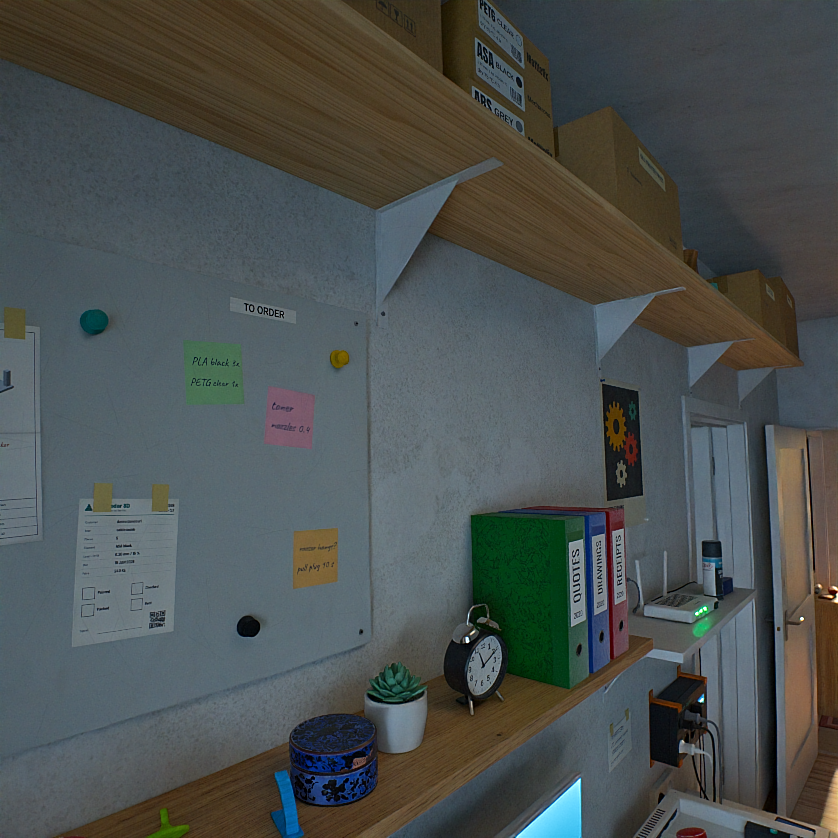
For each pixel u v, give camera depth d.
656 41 1.089
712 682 2.744
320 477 0.790
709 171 1.611
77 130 0.589
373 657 0.857
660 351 1.899
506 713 0.805
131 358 0.609
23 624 0.515
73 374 0.564
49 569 0.535
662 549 1.796
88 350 0.576
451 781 0.641
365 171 0.796
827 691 3.779
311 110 0.651
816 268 2.459
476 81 0.740
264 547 0.717
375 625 0.865
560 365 1.359
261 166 0.764
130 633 0.586
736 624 2.724
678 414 1.997
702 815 1.430
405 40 0.590
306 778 0.590
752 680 2.660
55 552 0.540
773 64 1.146
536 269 1.227
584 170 1.017
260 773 0.652
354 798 0.591
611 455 1.543
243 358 0.712
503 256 1.145
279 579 0.730
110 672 0.569
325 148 0.733
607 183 0.988
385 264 0.914
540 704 0.832
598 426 1.495
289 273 0.789
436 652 0.964
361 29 0.527
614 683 1.478
